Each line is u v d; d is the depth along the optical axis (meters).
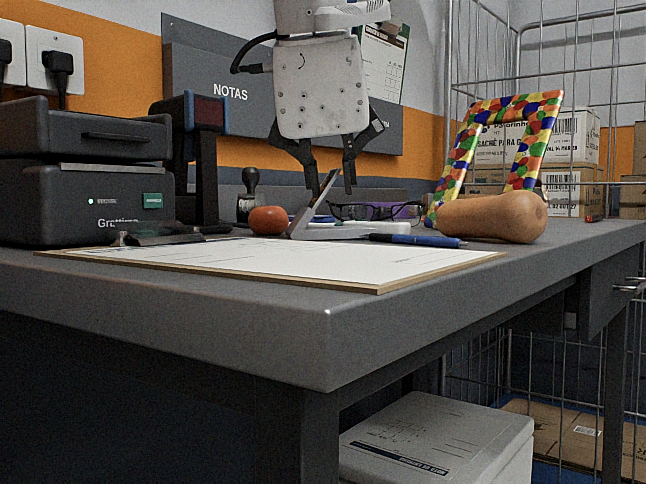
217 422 1.040
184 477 0.982
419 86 1.625
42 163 0.528
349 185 0.639
